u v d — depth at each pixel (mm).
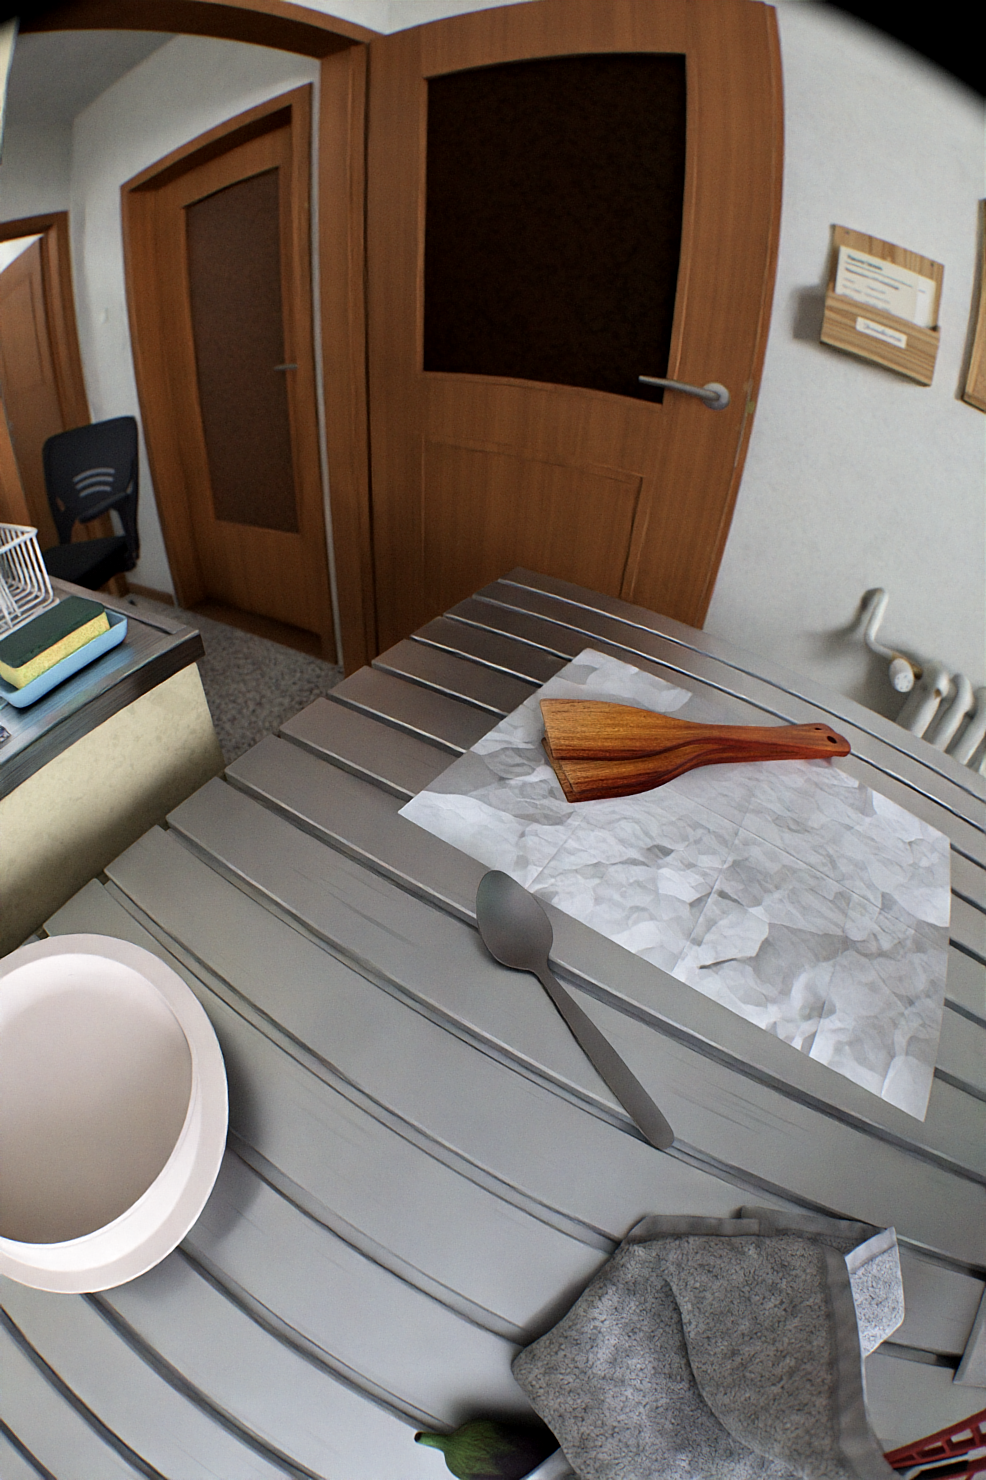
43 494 2220
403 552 1347
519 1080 274
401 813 397
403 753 440
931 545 690
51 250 1077
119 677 384
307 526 1742
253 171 813
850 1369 91
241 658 1986
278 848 375
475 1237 219
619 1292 179
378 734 455
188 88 486
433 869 366
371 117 507
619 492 932
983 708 697
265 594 2096
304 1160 242
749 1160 235
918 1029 272
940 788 436
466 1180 238
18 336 1488
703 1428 118
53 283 1211
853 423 650
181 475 1889
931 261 317
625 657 548
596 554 1050
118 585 2394
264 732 1690
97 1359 153
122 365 1498
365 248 812
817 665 1005
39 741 343
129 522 1801
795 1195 218
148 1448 123
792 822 398
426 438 1083
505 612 603
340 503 1370
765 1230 198
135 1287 185
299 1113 259
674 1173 235
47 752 353
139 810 476
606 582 1078
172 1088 249
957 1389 97
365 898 350
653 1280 185
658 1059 279
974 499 573
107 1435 125
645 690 508
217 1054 247
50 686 374
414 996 313
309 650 1998
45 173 721
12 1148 211
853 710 515
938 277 332
